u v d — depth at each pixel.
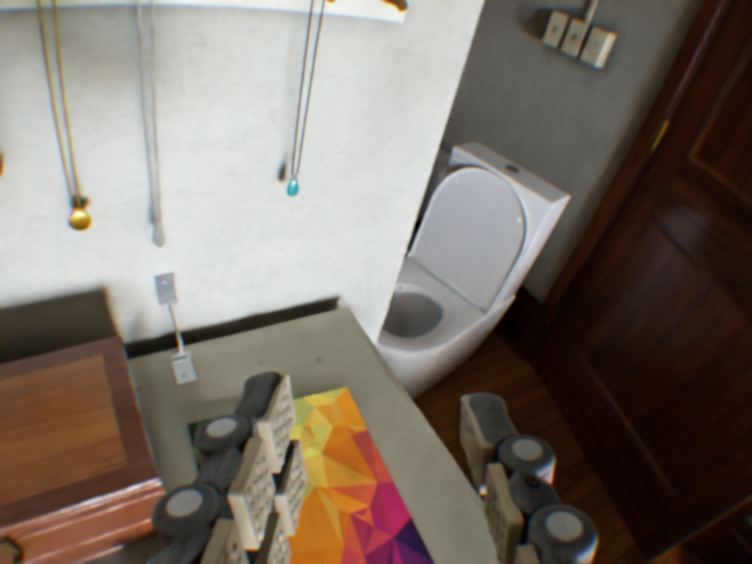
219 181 0.497
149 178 0.416
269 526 0.115
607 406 1.527
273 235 0.589
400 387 0.619
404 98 0.544
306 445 0.522
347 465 0.514
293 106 0.481
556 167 1.638
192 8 0.364
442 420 1.639
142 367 0.555
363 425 0.558
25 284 0.451
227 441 0.108
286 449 0.142
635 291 1.423
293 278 0.660
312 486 0.486
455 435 1.600
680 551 1.386
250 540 0.097
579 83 1.472
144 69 0.379
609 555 1.346
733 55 1.017
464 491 0.521
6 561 0.312
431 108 0.575
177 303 0.582
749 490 1.021
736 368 1.090
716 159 1.120
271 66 0.438
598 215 1.511
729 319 1.111
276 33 0.417
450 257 1.532
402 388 0.619
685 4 1.099
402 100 0.545
